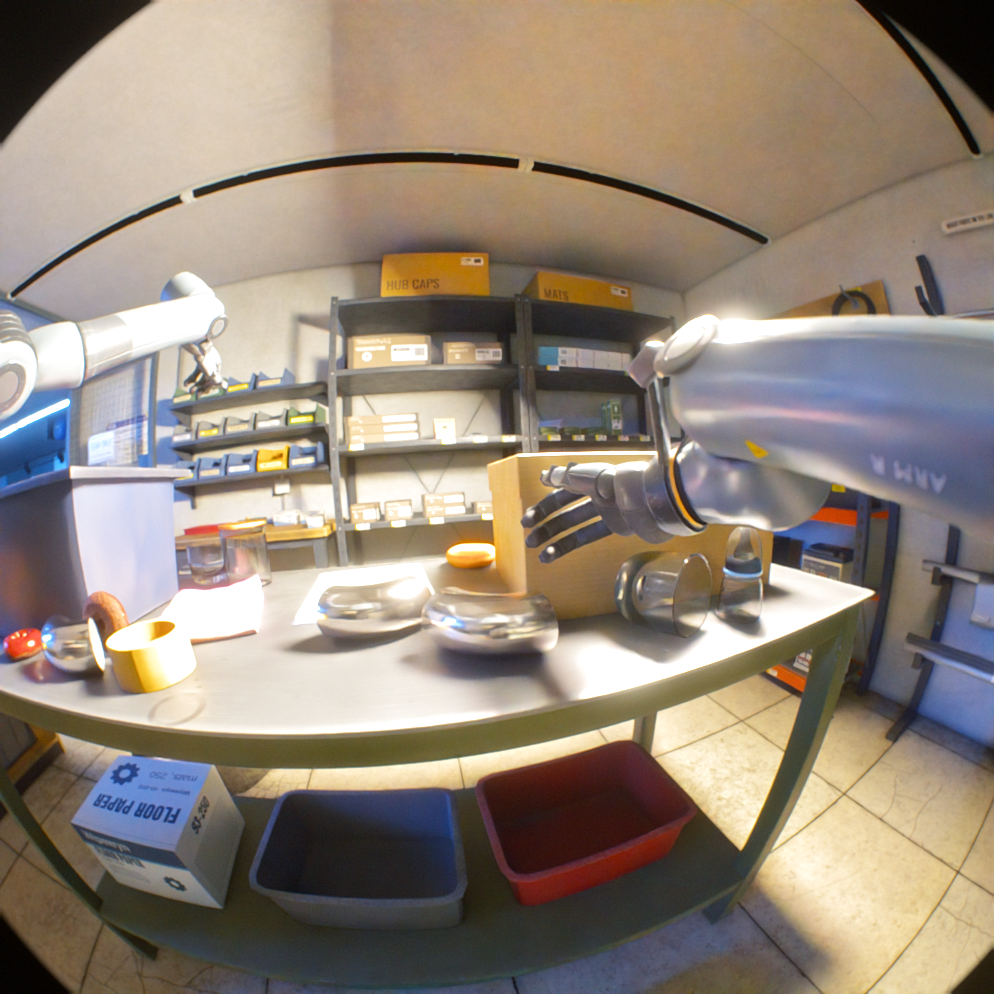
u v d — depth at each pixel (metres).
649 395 0.220
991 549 0.663
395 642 0.401
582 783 0.817
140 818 0.378
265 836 0.503
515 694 0.293
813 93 0.385
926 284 0.690
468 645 0.338
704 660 0.315
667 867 0.575
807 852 0.617
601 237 1.772
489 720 0.263
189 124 0.453
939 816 0.427
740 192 1.150
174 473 0.519
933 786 0.554
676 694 0.322
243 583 0.562
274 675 0.313
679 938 0.499
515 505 0.464
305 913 0.405
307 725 0.241
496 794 0.757
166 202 0.760
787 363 0.105
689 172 1.102
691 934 0.501
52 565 0.265
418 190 1.297
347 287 1.886
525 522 0.365
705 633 0.371
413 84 0.655
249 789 1.012
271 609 0.506
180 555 1.452
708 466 0.199
